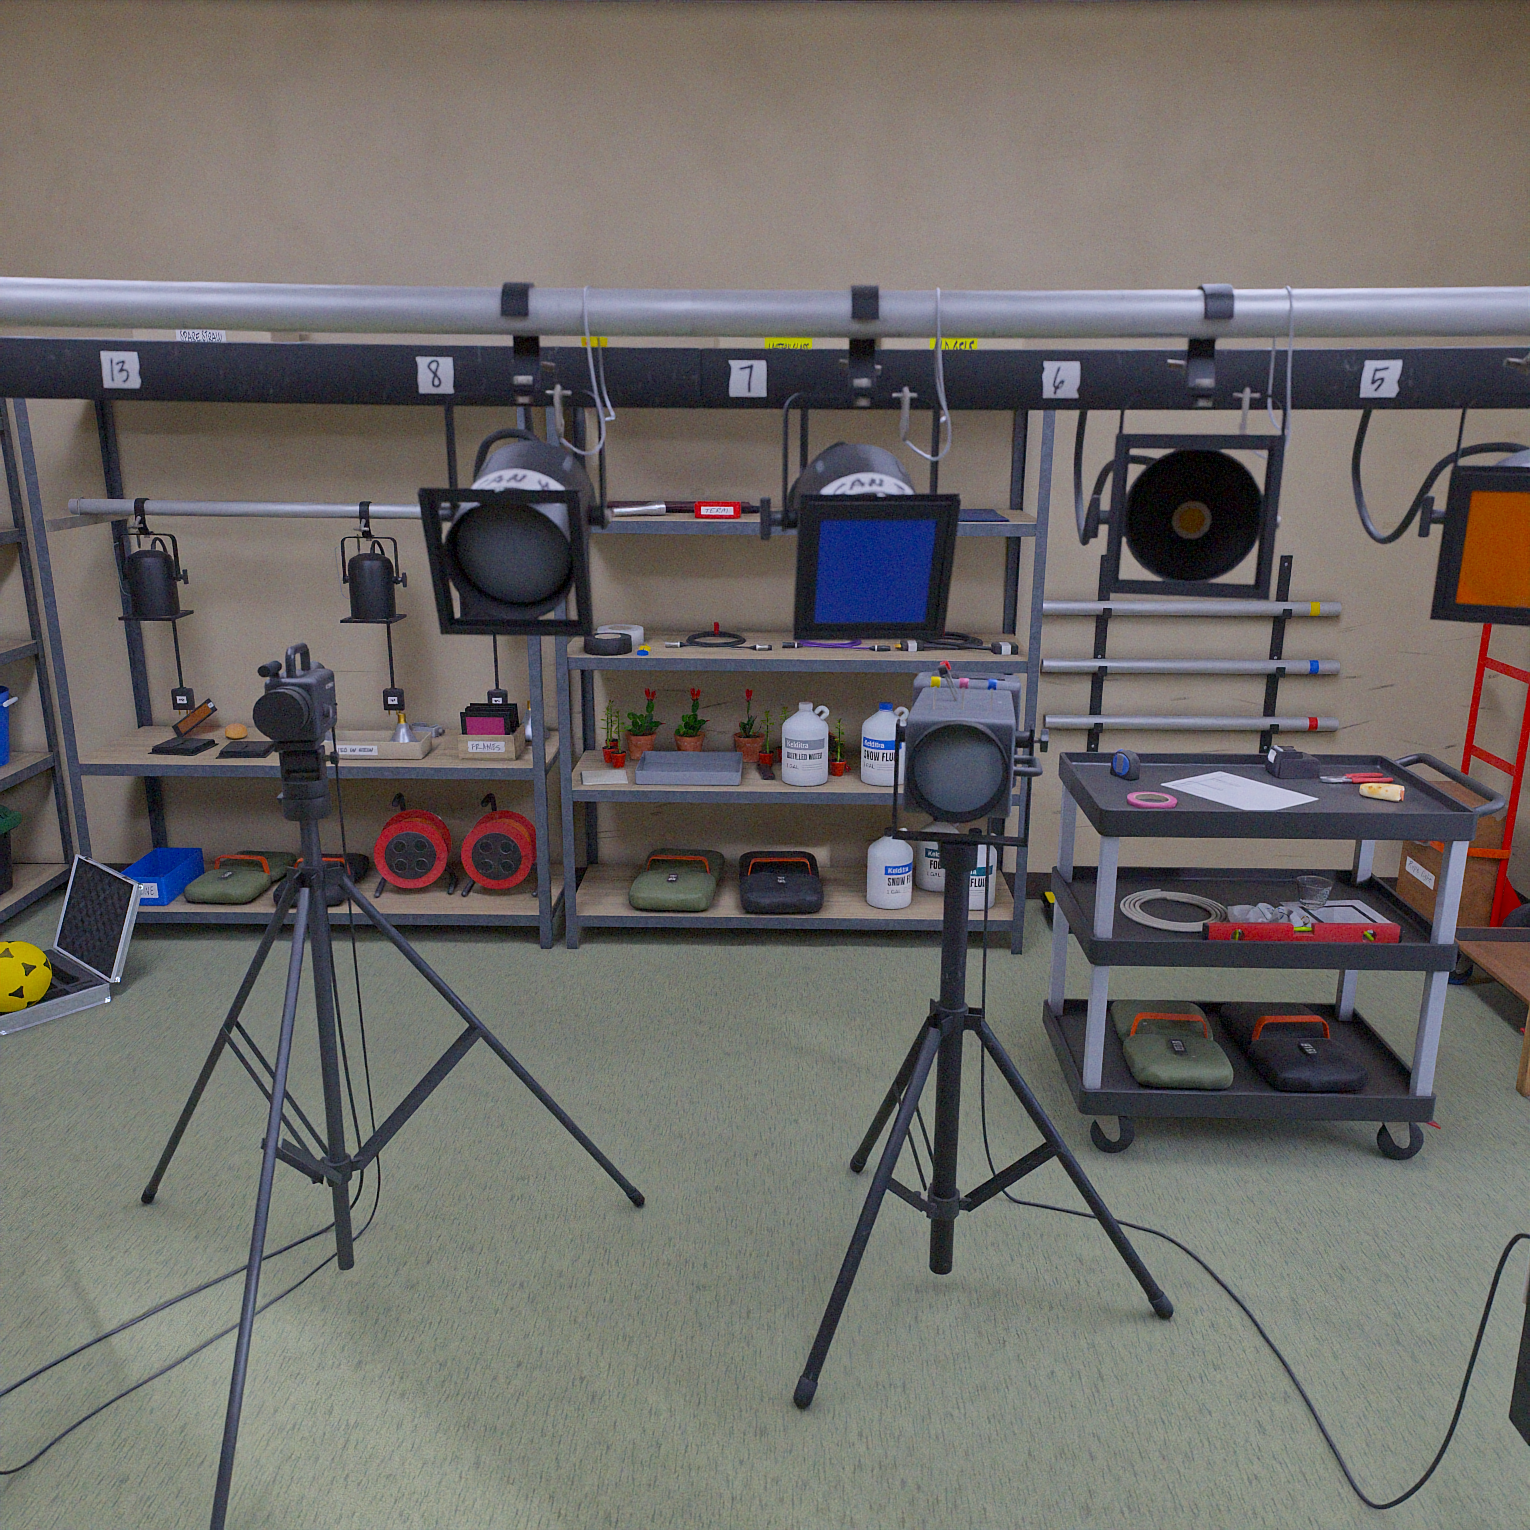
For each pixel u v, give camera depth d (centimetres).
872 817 480.8
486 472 146.1
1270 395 143.5
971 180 423.8
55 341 159.9
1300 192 423.6
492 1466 230.3
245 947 441.7
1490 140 419.2
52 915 468.2
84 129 424.2
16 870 482.6
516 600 146.4
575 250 431.0
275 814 483.8
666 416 444.3
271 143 424.2
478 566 143.8
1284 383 159.0
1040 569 405.4
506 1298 271.9
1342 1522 221.3
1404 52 413.0
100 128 424.0
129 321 144.6
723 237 429.3
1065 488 448.7
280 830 485.4
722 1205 302.8
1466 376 158.6
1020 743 241.9
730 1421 240.1
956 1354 257.0
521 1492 225.0
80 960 416.8
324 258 432.9
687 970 425.3
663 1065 365.2
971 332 143.7
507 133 422.2
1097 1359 256.3
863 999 405.8
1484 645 446.8
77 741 477.5
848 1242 290.0
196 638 466.8
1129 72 415.2
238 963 429.4
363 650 467.1
